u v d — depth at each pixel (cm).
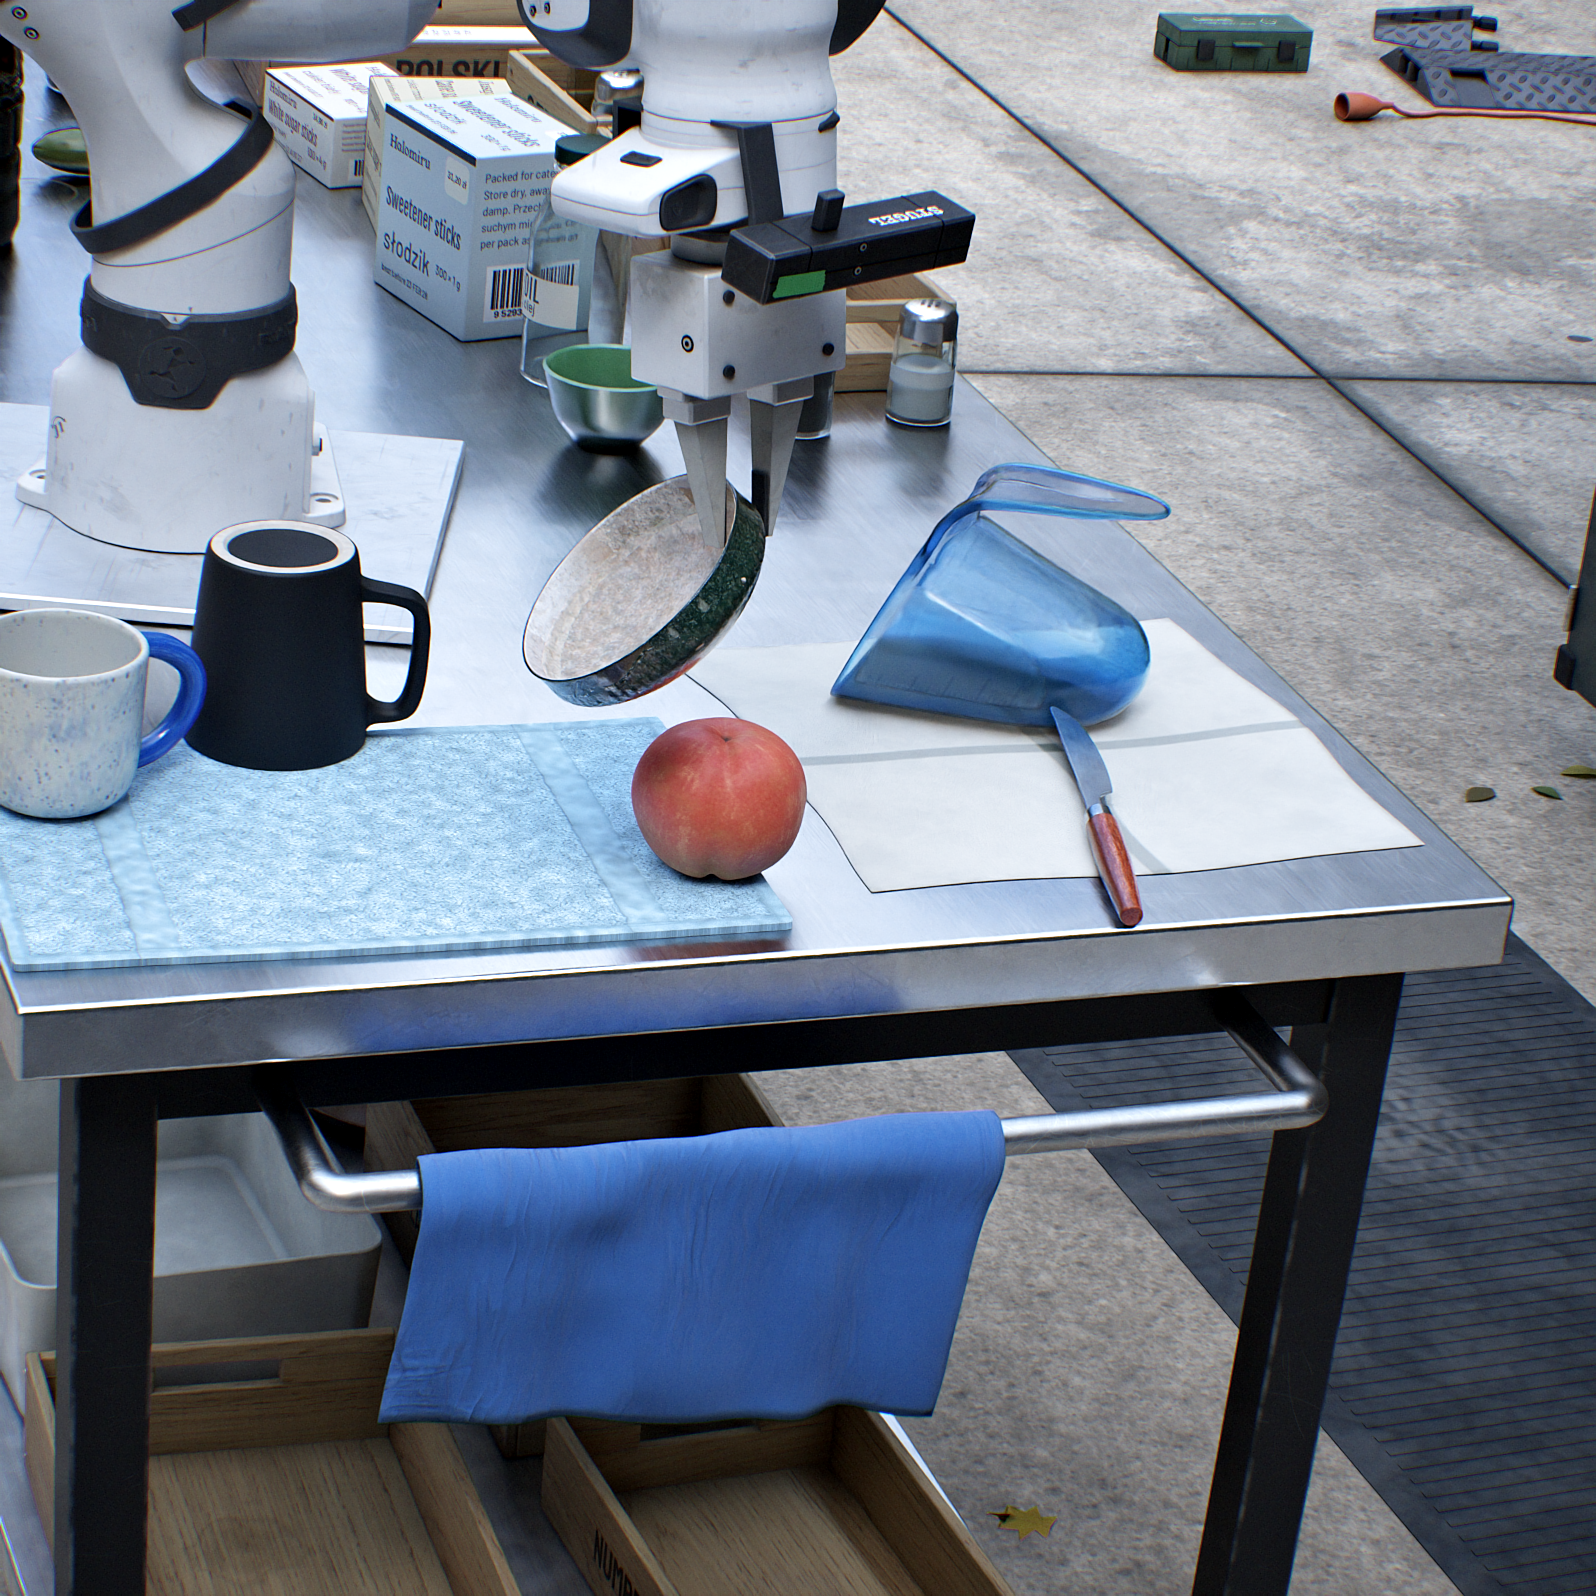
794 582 251.3
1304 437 543.2
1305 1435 238.4
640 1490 275.8
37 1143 303.3
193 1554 264.8
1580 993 409.9
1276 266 606.4
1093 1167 372.0
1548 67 704.4
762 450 206.3
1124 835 224.1
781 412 205.4
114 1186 206.9
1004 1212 363.8
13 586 238.2
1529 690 475.8
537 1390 205.5
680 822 210.6
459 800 220.1
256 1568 264.2
